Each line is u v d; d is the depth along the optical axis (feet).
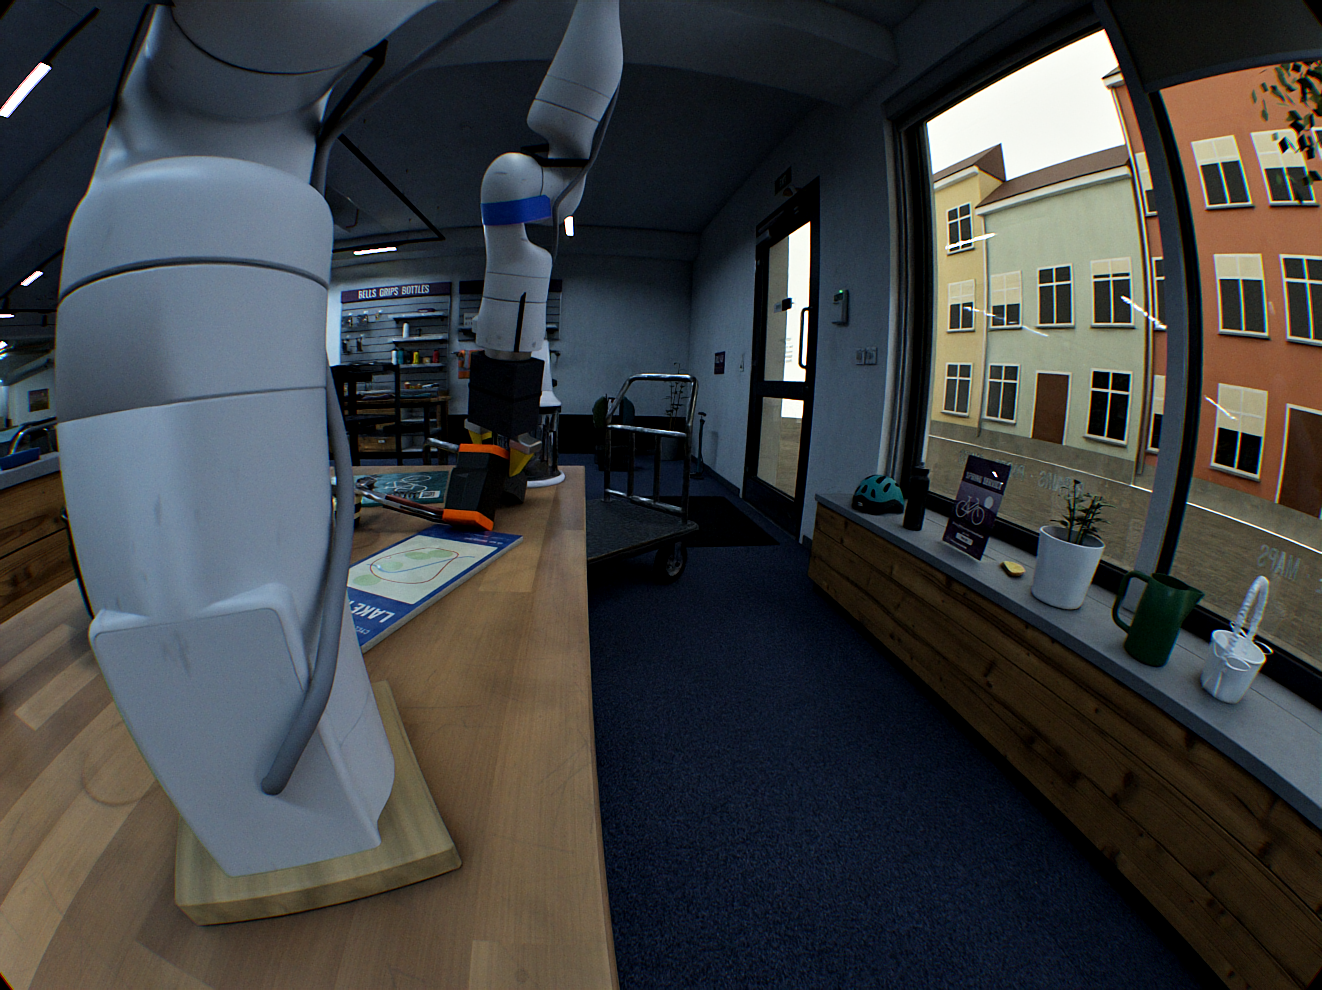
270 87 0.222
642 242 16.562
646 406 19.331
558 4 3.764
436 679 0.738
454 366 17.628
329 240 0.322
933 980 1.315
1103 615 2.557
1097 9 1.199
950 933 1.602
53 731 0.229
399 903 0.317
